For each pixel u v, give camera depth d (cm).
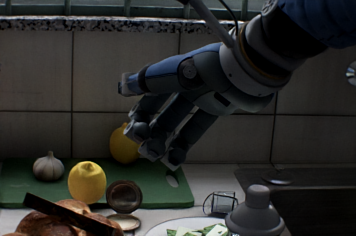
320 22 63.2
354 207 127.8
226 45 75.2
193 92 88.9
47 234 88.1
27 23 121.3
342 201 127.1
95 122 130.8
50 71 126.4
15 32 123.2
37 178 120.1
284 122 135.9
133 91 92.2
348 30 60.4
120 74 128.4
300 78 133.4
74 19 122.2
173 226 104.1
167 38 127.4
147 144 90.4
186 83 82.6
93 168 108.0
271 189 123.5
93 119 130.6
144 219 109.5
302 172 132.3
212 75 78.8
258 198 78.6
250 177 128.6
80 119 130.2
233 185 125.1
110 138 127.3
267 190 79.2
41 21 121.5
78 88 128.2
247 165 135.2
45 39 124.4
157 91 86.9
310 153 138.9
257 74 74.4
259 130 135.8
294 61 74.8
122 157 126.2
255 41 73.5
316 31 64.3
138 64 128.3
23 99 127.4
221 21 128.0
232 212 81.0
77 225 90.2
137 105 93.5
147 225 107.5
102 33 125.5
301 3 65.0
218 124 134.2
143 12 127.8
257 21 72.9
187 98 90.6
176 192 118.0
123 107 130.6
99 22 123.0
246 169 132.0
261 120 135.1
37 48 124.7
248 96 78.8
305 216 126.8
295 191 125.1
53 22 121.9
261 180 127.4
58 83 127.4
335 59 133.1
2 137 129.3
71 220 90.4
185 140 93.9
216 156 136.3
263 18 71.9
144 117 92.1
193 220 105.9
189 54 84.9
